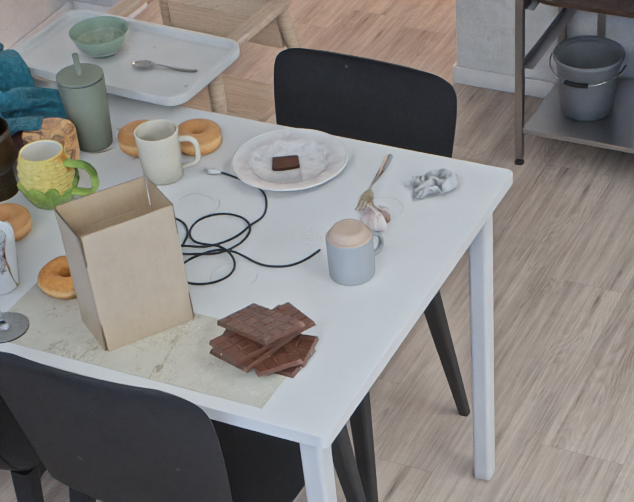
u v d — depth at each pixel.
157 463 2.318
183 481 2.345
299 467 2.609
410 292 2.459
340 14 4.848
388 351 2.354
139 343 2.386
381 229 2.569
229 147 2.818
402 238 2.574
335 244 2.432
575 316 3.624
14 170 2.788
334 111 2.997
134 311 2.354
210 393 2.287
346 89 2.961
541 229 3.902
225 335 2.327
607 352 3.517
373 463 2.958
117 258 2.278
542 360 3.505
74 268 2.332
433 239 2.569
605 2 3.805
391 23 4.787
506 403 3.397
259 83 3.385
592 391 3.416
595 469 3.225
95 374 2.334
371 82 2.929
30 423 2.394
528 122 4.078
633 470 3.218
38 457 2.658
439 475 3.230
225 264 2.538
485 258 2.800
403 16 4.820
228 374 2.319
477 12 4.309
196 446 2.256
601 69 3.934
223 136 2.849
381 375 3.488
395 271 2.504
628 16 3.738
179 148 2.707
